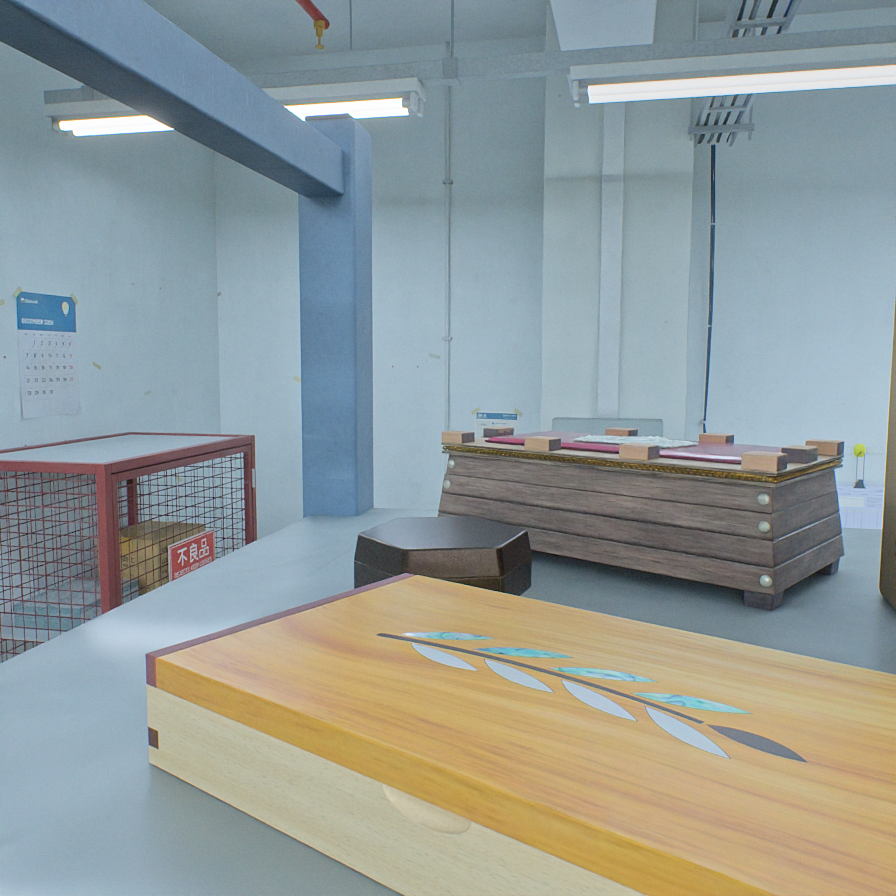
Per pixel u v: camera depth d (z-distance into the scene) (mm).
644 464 381
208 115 361
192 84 345
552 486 418
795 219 3424
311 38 3605
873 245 3371
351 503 553
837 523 406
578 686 190
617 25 2522
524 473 429
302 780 176
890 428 358
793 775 149
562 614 244
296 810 179
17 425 2717
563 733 166
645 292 3217
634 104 3157
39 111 2781
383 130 3758
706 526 362
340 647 215
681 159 3141
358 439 552
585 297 3268
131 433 3259
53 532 2901
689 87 2201
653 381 3244
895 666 283
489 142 3661
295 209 3885
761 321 3492
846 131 3351
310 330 547
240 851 175
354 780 167
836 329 3432
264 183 3905
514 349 3728
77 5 273
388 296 3830
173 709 205
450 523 358
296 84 2446
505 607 251
